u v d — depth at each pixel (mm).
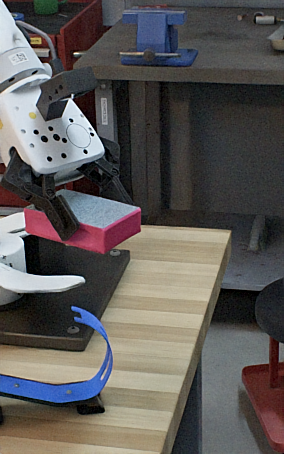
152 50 2562
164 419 1195
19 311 1405
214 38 2902
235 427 2703
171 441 1204
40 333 1348
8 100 1059
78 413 1211
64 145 1065
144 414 1206
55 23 3074
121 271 1528
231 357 3027
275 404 2638
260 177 3519
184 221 3458
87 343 1350
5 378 1208
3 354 1340
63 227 1032
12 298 1405
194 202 3607
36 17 3159
